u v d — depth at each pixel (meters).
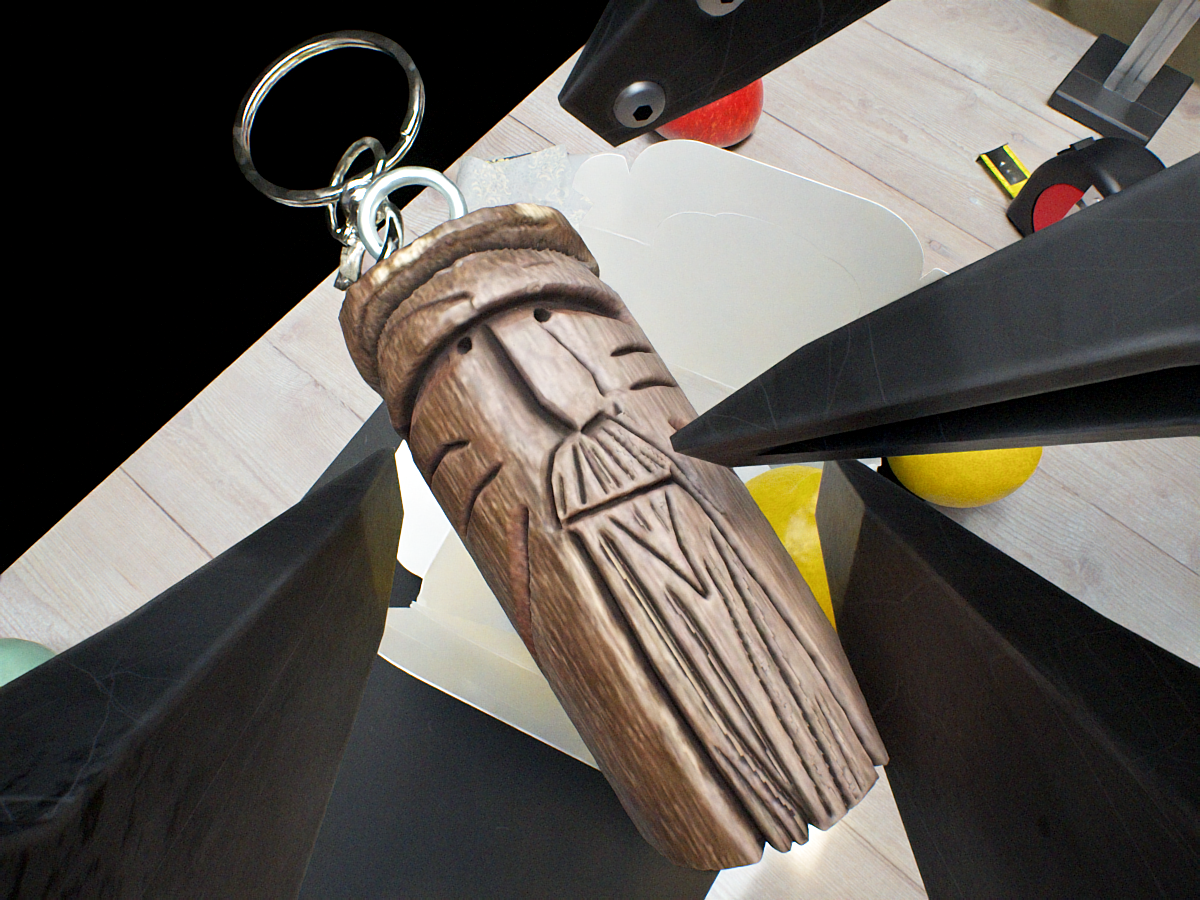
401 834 0.345
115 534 0.401
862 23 0.513
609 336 0.088
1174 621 0.372
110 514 0.405
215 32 0.366
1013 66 0.497
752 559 0.084
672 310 0.295
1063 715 0.056
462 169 0.435
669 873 0.337
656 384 0.091
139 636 0.062
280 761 0.071
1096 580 0.380
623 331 0.090
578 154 0.462
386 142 0.497
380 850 0.343
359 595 0.085
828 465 0.097
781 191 0.238
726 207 0.251
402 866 0.341
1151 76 0.452
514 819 0.346
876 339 0.059
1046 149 0.473
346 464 0.408
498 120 0.571
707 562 0.082
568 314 0.086
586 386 0.084
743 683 0.079
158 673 0.058
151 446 0.418
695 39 0.085
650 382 0.090
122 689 0.056
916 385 0.056
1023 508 0.394
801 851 0.342
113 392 0.450
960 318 0.054
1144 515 0.391
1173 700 0.055
